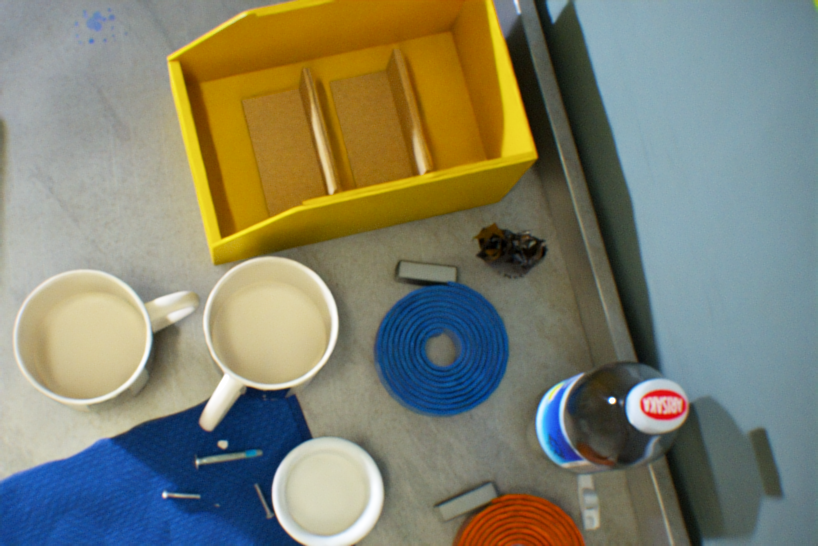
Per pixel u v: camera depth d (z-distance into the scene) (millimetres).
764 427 765
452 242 993
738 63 694
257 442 947
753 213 716
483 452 963
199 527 931
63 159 980
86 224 972
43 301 909
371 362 969
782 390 730
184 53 926
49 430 940
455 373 953
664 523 905
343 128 993
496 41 905
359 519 912
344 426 958
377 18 952
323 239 976
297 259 980
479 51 953
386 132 995
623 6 831
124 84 995
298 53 985
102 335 948
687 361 860
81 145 983
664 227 847
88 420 944
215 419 886
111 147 985
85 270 885
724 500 851
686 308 841
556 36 971
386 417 962
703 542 907
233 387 882
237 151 988
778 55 649
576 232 951
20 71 990
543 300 990
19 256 963
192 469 940
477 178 896
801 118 641
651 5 788
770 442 761
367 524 895
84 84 993
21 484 928
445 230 994
